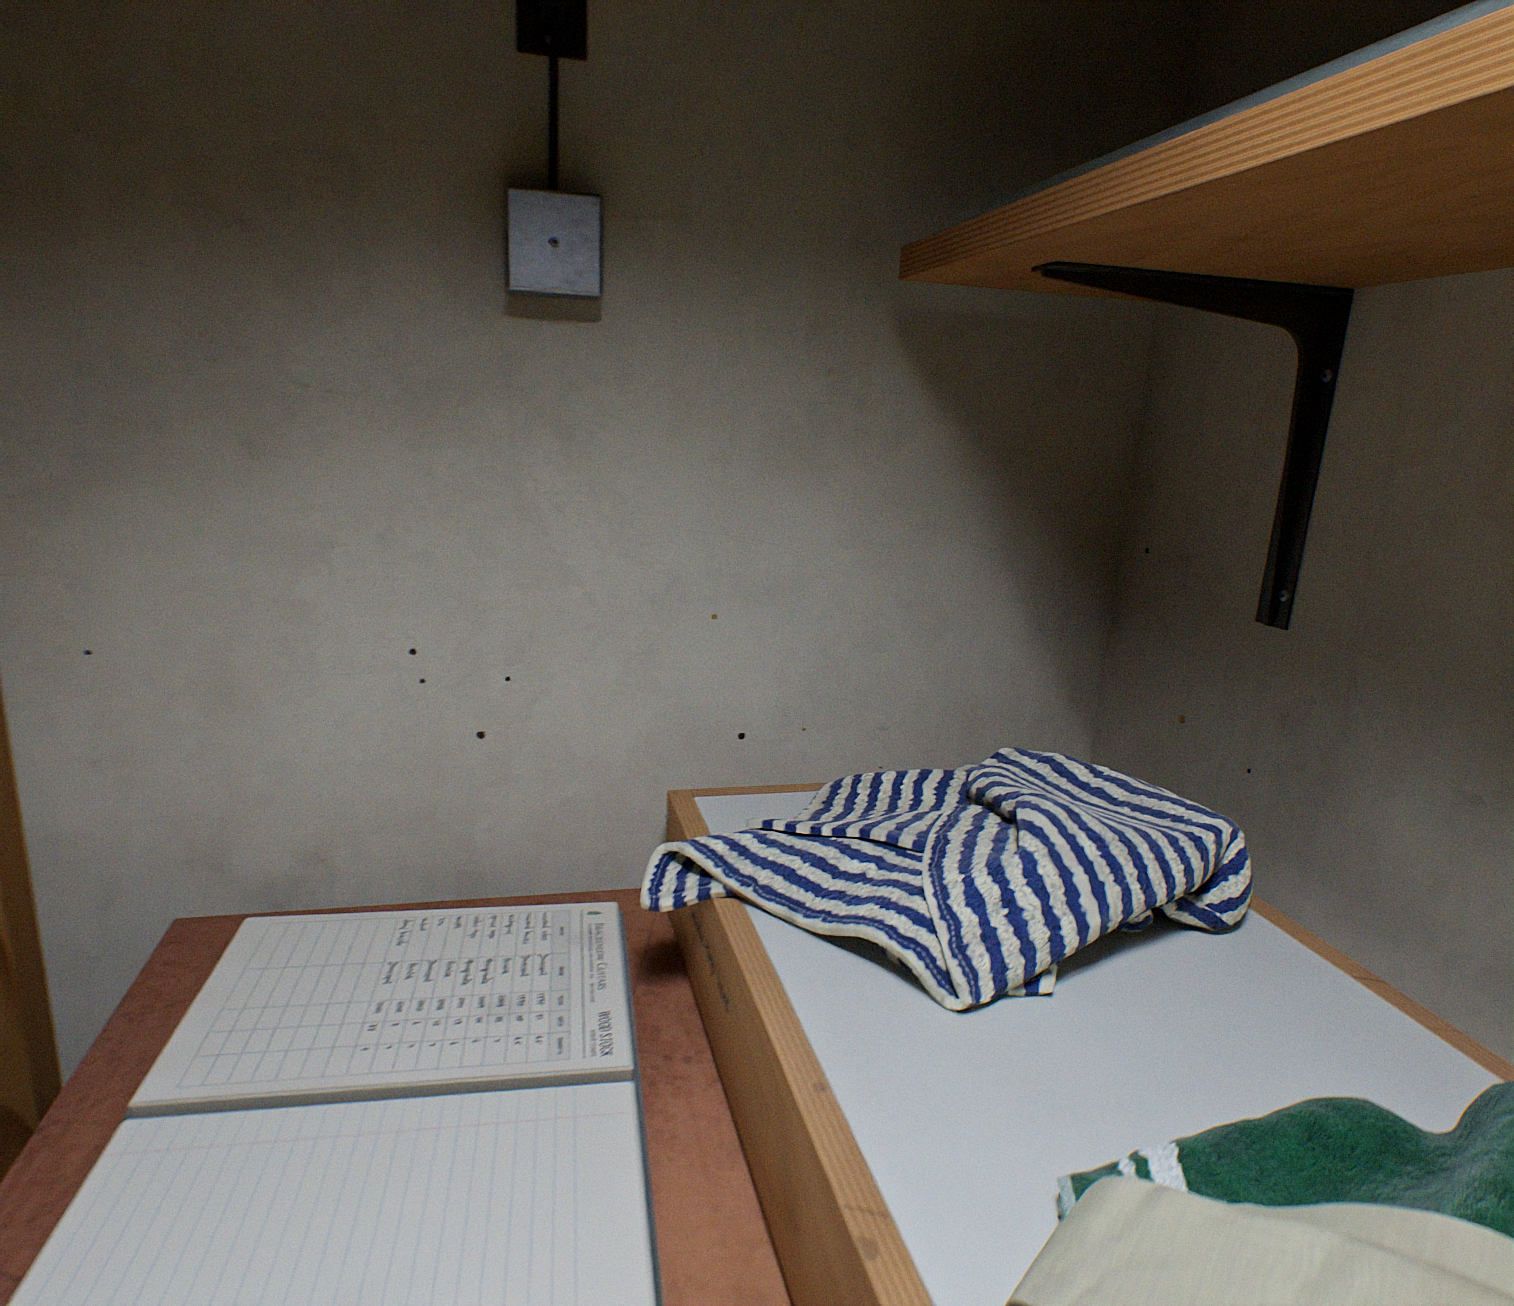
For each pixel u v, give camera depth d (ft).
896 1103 1.172
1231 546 2.013
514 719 2.150
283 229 1.808
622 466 2.059
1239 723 1.997
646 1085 1.598
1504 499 1.454
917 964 1.378
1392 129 0.829
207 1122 1.430
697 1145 1.473
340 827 2.126
